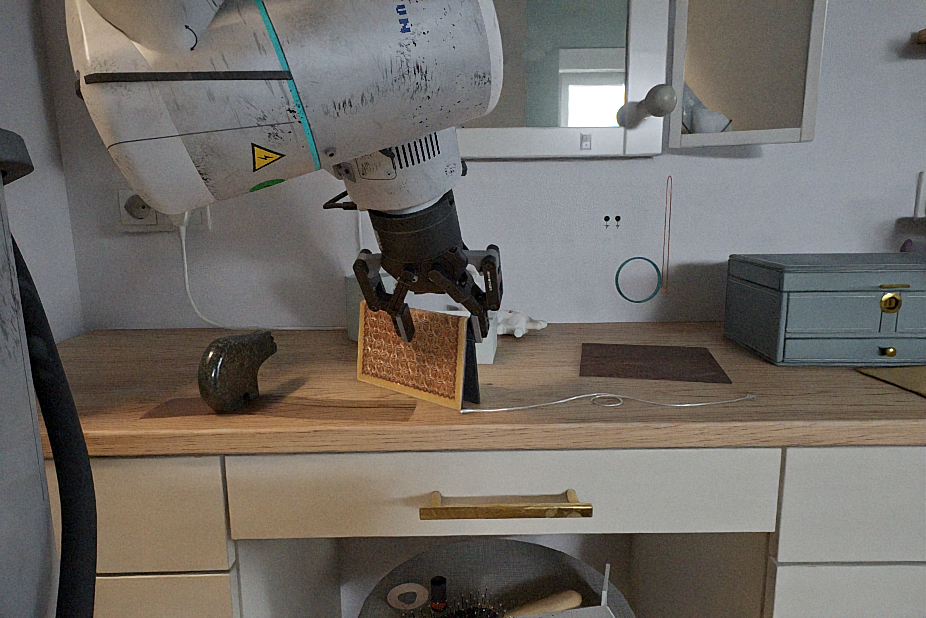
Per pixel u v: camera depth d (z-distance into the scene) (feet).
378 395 2.114
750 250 3.275
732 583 2.233
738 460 1.863
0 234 0.259
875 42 3.089
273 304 3.310
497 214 3.230
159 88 0.926
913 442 1.839
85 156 3.162
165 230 3.207
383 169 1.461
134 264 3.265
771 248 3.274
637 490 1.879
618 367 2.408
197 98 0.941
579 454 1.856
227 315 3.319
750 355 2.586
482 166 3.184
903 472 1.874
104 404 2.062
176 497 1.872
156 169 0.969
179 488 1.867
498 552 2.823
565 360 2.540
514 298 3.313
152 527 1.889
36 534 0.271
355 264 1.835
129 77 0.913
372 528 1.896
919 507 1.895
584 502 1.885
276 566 2.378
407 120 1.099
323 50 0.978
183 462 1.851
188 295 3.203
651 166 3.191
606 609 0.905
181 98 0.935
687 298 3.320
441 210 1.622
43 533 0.282
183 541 1.899
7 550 0.243
